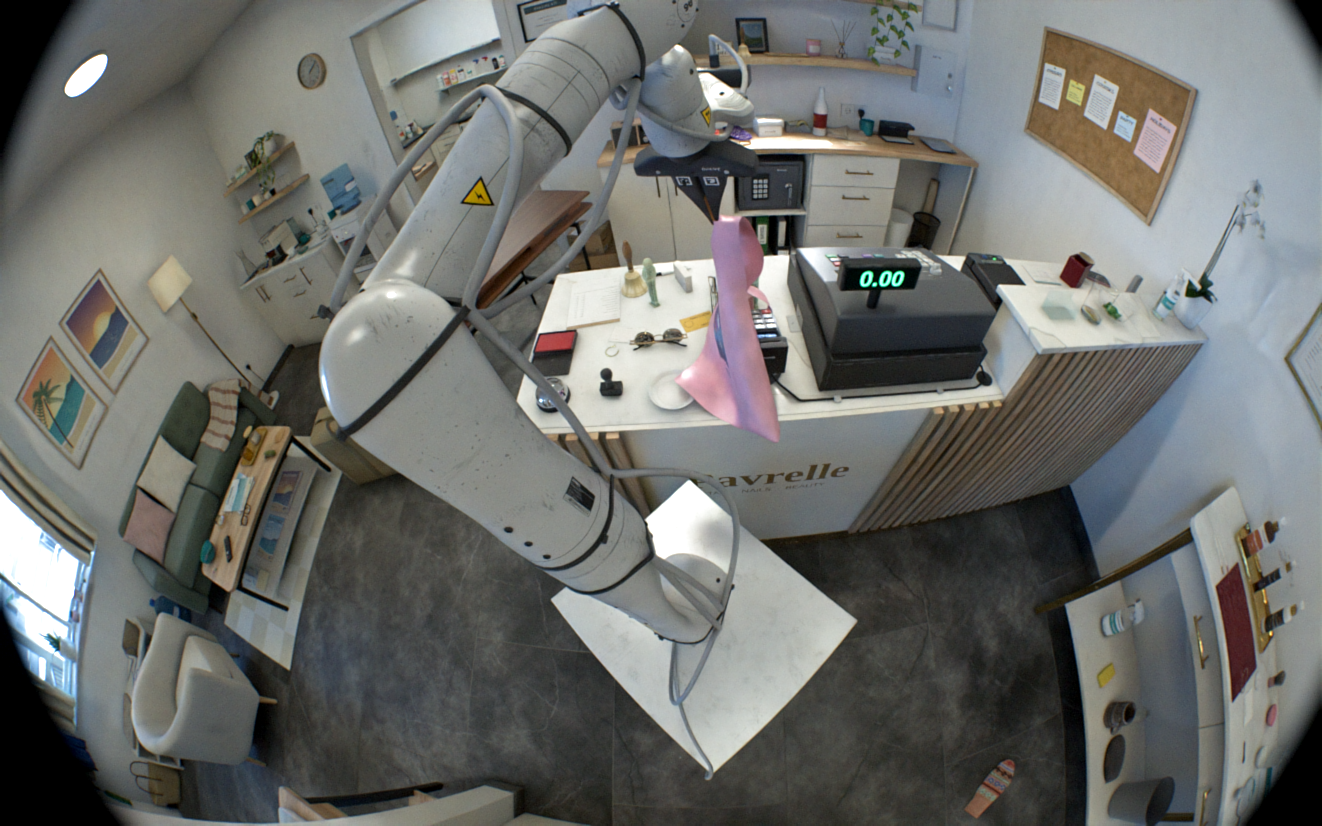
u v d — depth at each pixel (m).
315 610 1.313
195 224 1.499
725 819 0.833
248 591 1.056
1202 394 0.603
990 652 1.055
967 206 2.057
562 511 0.253
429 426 0.180
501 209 0.175
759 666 0.612
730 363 0.714
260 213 2.093
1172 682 0.419
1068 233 1.257
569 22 0.197
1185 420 0.684
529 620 1.367
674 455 0.926
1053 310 0.686
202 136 1.313
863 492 1.137
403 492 1.771
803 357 0.926
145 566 0.733
